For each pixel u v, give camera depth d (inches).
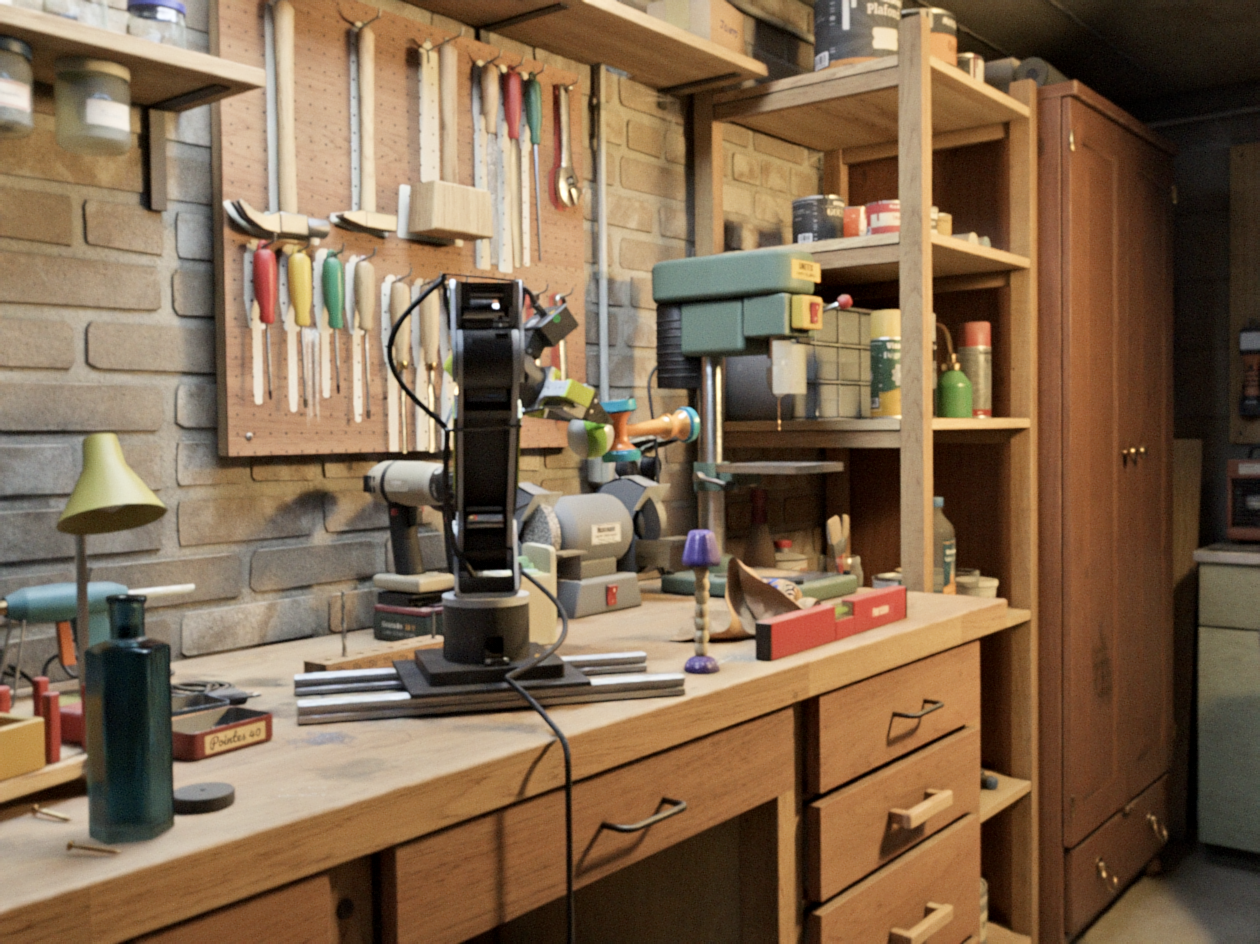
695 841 65.32
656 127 92.51
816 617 62.73
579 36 79.47
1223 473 139.02
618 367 88.97
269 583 65.80
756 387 95.57
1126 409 111.94
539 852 44.88
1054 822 101.94
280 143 63.17
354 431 68.05
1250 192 135.77
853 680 62.92
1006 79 106.49
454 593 52.61
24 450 55.43
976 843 76.58
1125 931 112.07
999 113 97.70
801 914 61.68
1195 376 140.56
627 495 80.08
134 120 59.50
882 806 66.44
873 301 110.87
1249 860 126.63
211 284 62.84
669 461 93.98
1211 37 120.27
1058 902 101.93
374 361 69.12
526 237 78.79
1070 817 101.22
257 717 44.40
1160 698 122.60
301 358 65.23
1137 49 123.93
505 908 43.50
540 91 77.82
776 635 59.42
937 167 106.64
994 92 93.13
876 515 111.33
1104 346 106.97
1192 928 112.55
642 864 67.65
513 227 76.32
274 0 63.70
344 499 69.64
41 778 36.93
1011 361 100.43
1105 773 108.73
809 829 61.57
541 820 44.95
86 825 35.52
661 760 50.69
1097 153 105.72
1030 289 99.28
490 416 46.54
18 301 55.16
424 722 47.58
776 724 57.77
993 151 103.47
